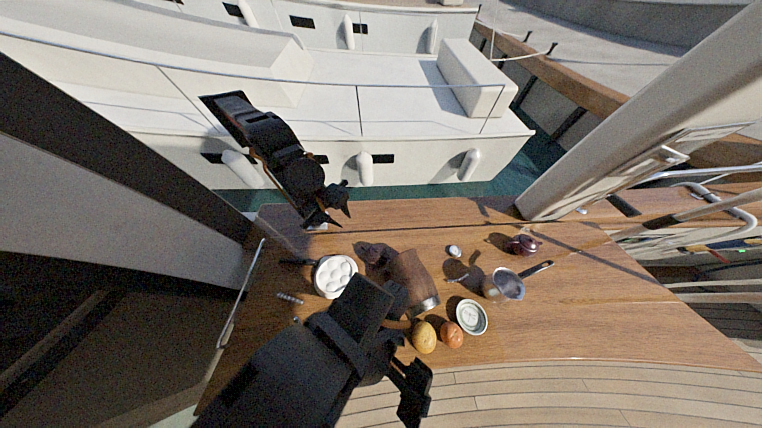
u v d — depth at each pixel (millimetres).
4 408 473
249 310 542
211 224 611
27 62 2422
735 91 423
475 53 3325
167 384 703
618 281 650
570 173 644
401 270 513
